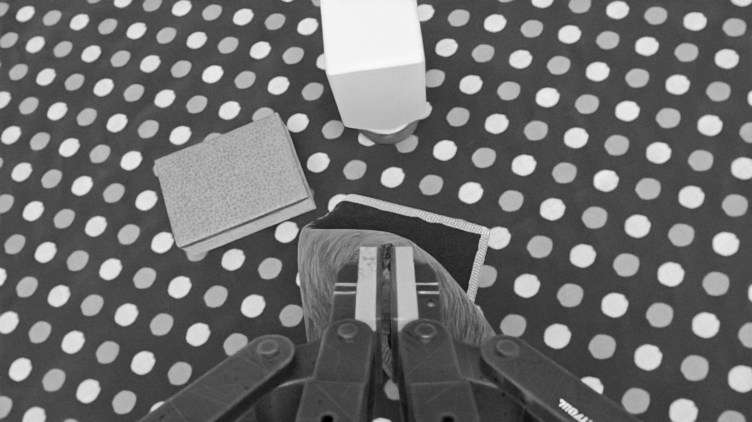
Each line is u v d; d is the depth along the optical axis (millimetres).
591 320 302
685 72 338
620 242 313
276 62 373
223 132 362
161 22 395
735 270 301
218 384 122
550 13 361
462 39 363
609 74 344
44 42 402
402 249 171
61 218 357
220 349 321
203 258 338
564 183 326
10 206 364
